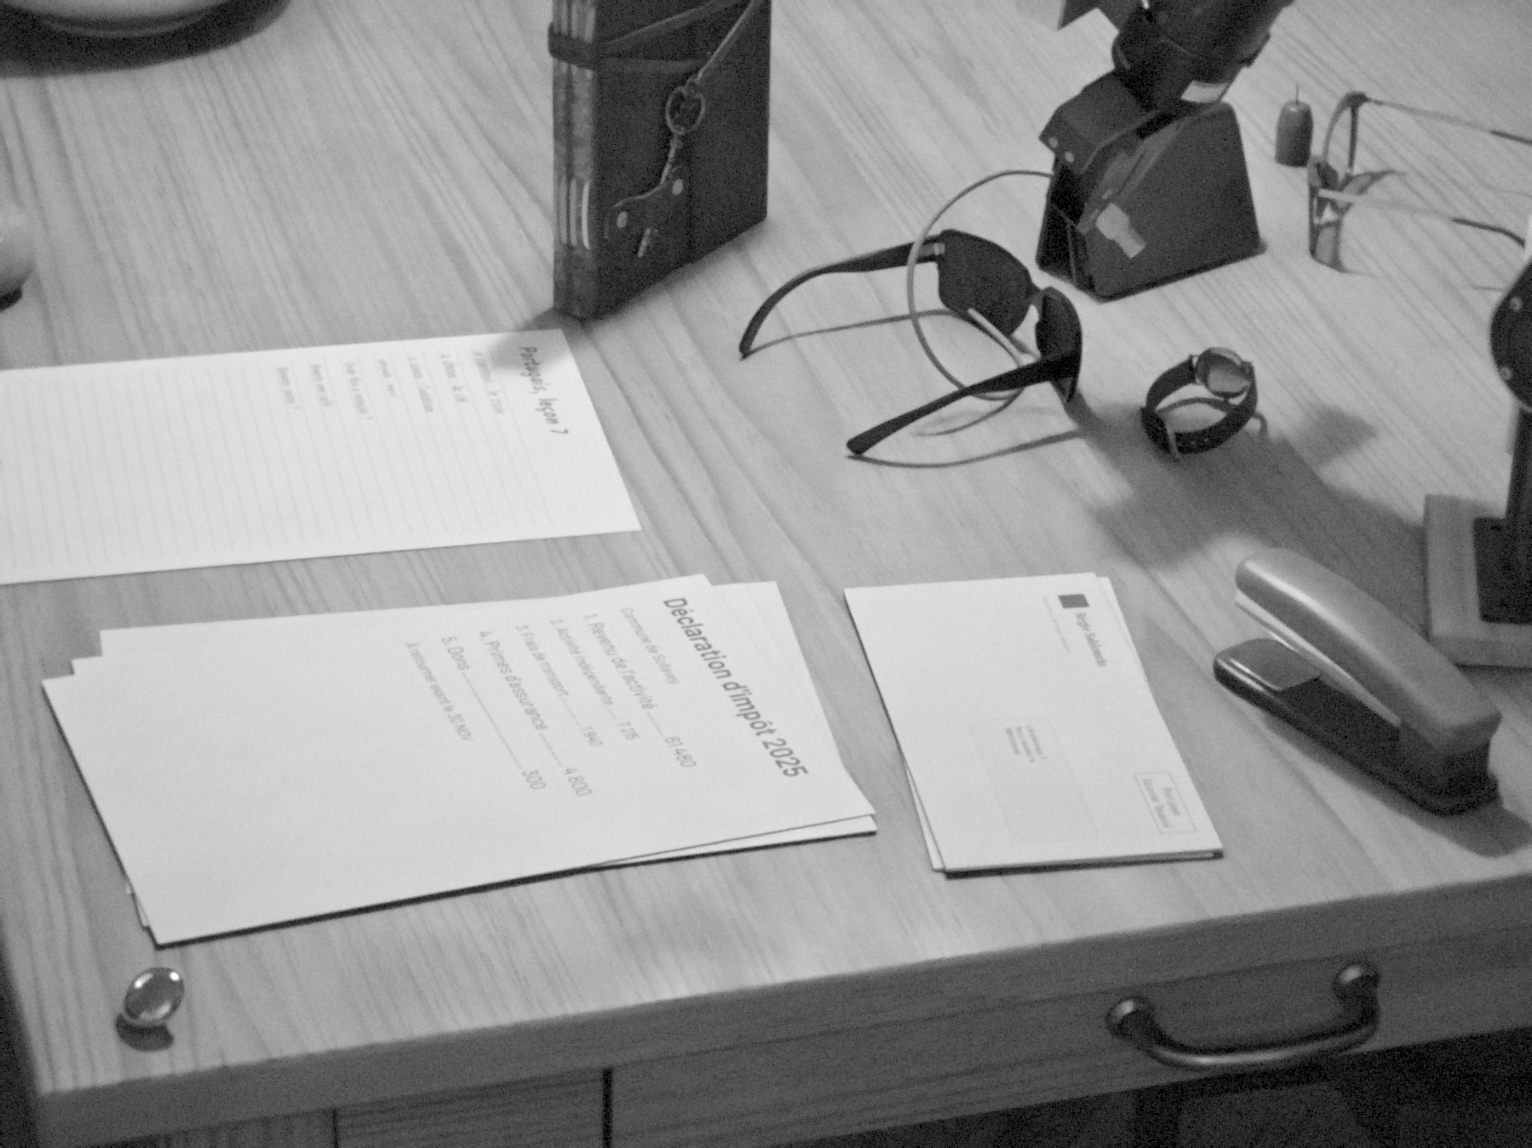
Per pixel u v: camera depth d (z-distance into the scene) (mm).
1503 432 2138
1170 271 2274
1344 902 1782
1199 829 1818
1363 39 2563
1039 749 1869
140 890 1765
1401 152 2425
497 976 1723
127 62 2498
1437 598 1964
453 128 2427
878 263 2221
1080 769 1856
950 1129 2900
